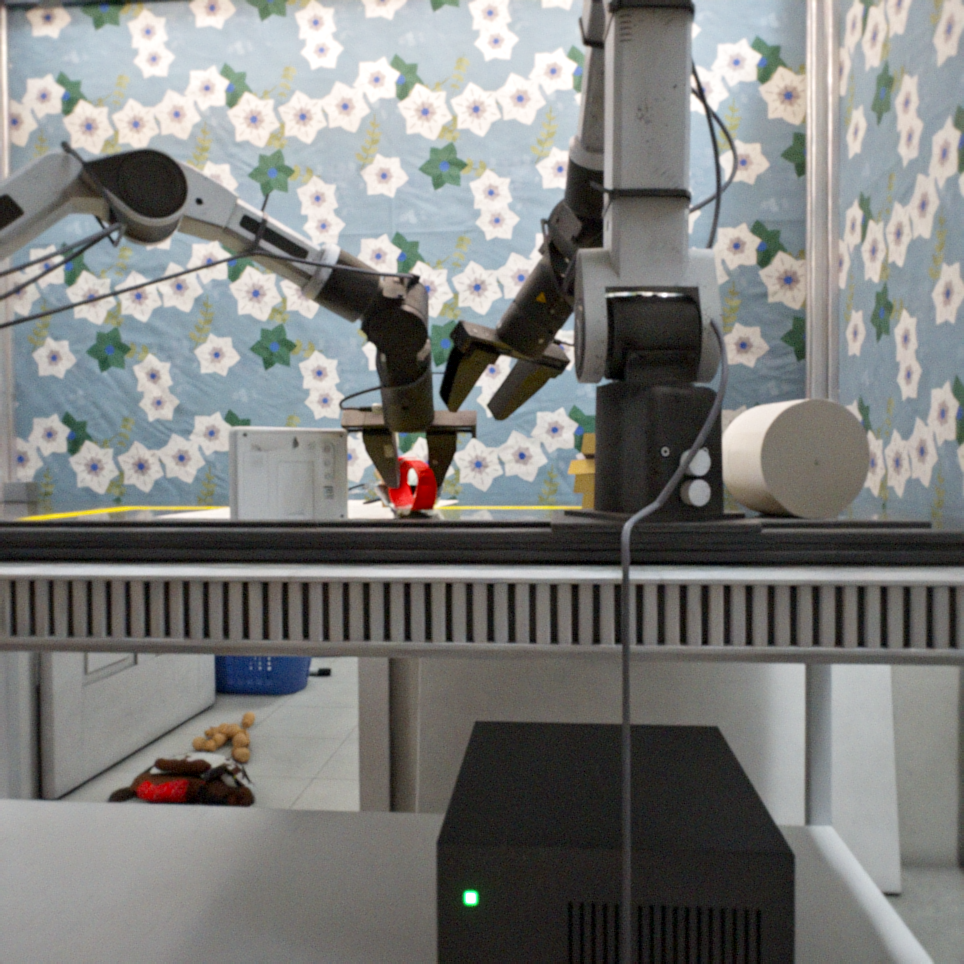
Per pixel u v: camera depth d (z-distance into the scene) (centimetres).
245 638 51.4
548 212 138.2
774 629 48.4
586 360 55.2
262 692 290.8
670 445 52.6
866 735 157.7
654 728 104.7
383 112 140.3
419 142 139.9
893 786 156.1
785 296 135.1
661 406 52.3
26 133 146.1
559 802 82.2
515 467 139.7
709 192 135.8
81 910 108.5
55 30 145.2
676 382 54.9
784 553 52.0
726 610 48.6
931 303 98.3
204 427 144.4
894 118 108.8
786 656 51.9
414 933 102.8
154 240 77.0
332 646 50.3
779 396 135.5
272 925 104.8
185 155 143.6
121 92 144.4
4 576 52.1
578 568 52.0
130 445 145.6
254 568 53.9
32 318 66.5
